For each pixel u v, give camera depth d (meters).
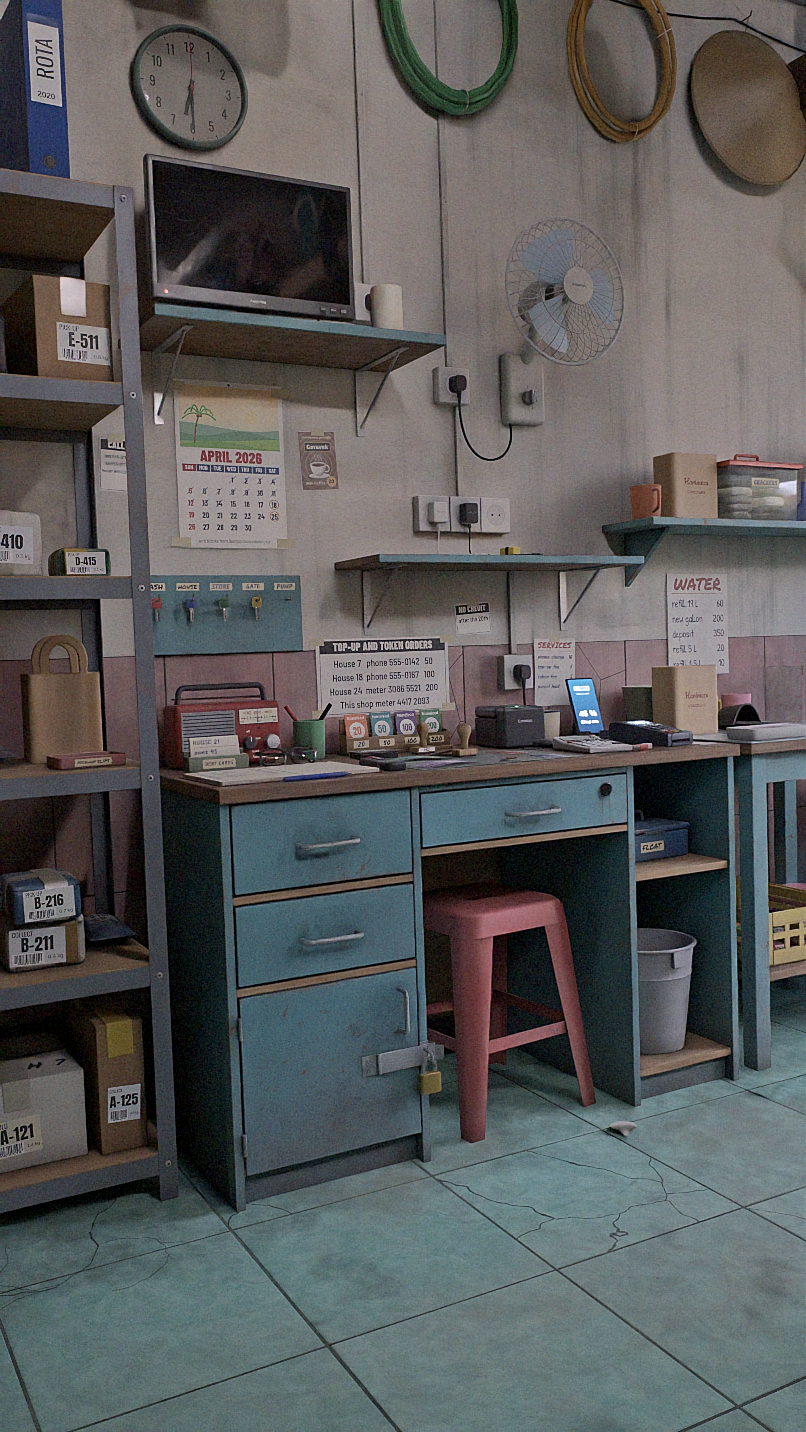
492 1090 2.661
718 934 2.682
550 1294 1.812
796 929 2.811
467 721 2.911
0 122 2.232
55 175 2.102
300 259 2.507
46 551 2.424
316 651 2.711
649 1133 2.397
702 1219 2.033
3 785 2.016
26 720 2.291
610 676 3.112
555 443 3.006
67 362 2.076
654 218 3.131
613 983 2.575
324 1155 2.190
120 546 2.495
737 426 3.290
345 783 2.170
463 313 2.867
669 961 2.606
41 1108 2.127
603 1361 1.637
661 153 3.135
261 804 2.109
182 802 2.260
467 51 2.849
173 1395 1.596
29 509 2.406
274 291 2.482
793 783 3.325
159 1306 1.817
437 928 2.486
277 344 2.488
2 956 2.137
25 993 2.044
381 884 2.232
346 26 2.699
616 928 2.555
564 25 2.978
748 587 3.328
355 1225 2.053
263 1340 1.717
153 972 2.147
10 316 2.161
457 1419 1.524
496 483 2.927
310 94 2.663
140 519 2.110
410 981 2.263
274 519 2.651
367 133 2.732
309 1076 2.170
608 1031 2.600
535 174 2.951
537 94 2.947
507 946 2.944
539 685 3.003
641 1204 2.094
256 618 2.608
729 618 3.299
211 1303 1.820
